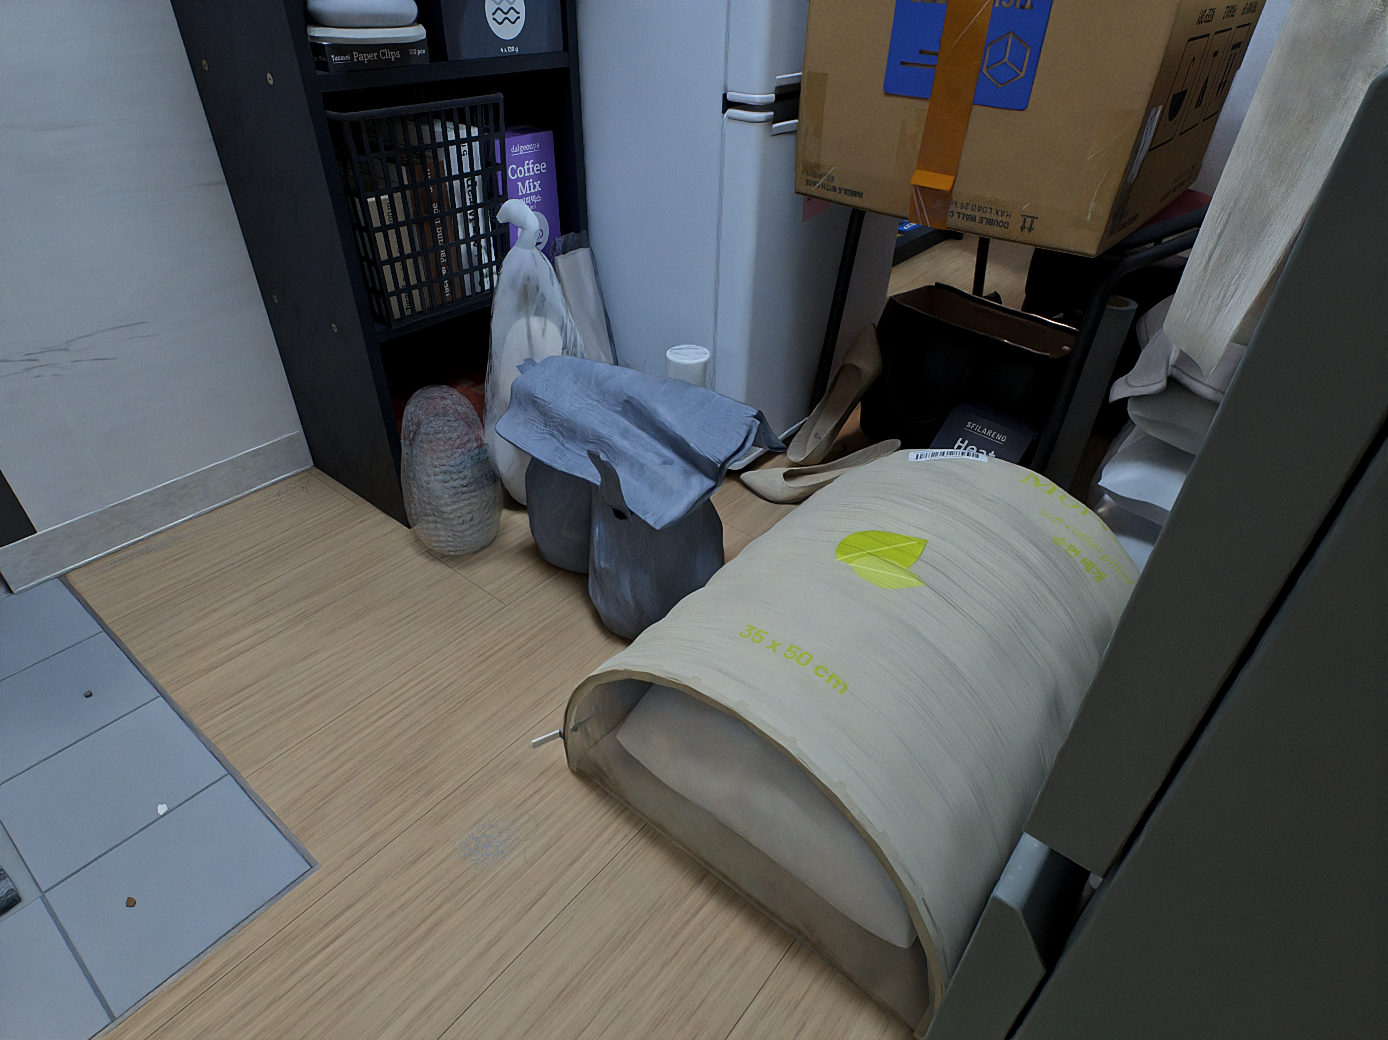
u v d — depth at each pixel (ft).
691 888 2.442
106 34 2.973
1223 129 5.313
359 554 3.725
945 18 2.757
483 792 2.701
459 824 2.601
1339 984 0.460
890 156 3.100
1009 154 2.826
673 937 2.321
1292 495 0.368
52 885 2.405
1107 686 0.477
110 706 2.963
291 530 3.863
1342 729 0.395
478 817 2.623
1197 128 3.256
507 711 2.987
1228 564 0.400
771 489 4.120
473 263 3.599
